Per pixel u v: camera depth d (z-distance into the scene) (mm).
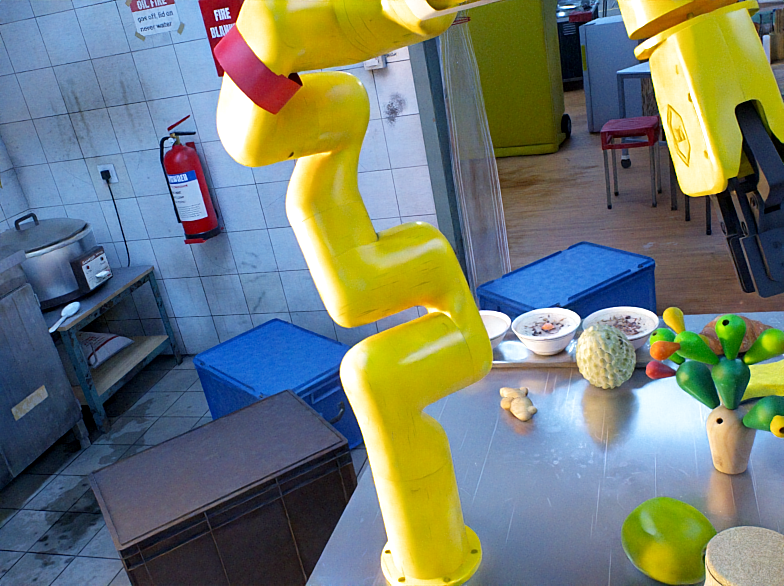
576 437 1143
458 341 845
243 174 3226
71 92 3290
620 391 1236
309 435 2043
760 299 3185
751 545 702
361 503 1092
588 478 1052
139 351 3488
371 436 853
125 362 3402
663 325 1385
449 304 865
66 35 3181
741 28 441
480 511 1030
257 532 1928
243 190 3259
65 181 3499
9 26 3238
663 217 4273
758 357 944
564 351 1388
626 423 1153
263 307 3489
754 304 3154
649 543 826
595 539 943
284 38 669
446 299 867
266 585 1984
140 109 3231
